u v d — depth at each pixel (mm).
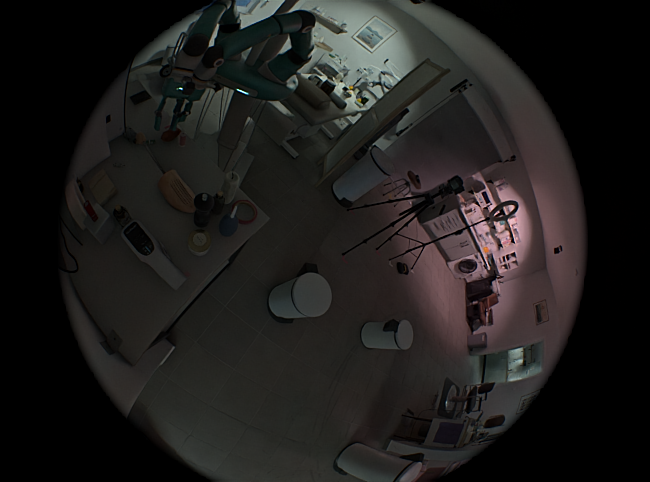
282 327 1269
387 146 3376
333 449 1022
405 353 1951
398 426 1470
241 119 1066
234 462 611
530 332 2332
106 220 279
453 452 688
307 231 1736
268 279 1344
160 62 1208
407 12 1317
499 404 1778
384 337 1435
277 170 1786
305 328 1370
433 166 2990
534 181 1997
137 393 185
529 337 2280
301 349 1283
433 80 904
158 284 377
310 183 2009
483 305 3616
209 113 1509
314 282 1058
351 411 1280
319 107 1287
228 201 563
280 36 603
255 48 546
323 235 1840
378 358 1682
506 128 1987
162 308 364
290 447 882
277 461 767
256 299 1236
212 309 1040
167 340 768
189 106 404
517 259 3056
